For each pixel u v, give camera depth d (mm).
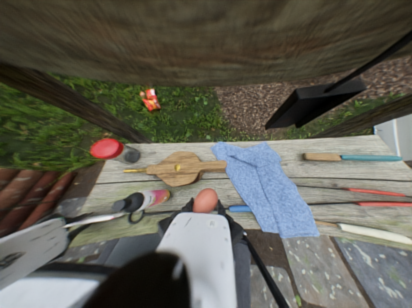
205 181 454
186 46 169
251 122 1333
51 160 1164
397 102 412
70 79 1542
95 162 1152
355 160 486
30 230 296
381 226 409
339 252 893
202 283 81
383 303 834
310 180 455
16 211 902
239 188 439
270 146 513
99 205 429
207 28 154
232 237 150
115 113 1382
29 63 218
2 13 174
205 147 514
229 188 443
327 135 558
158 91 1529
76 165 1066
